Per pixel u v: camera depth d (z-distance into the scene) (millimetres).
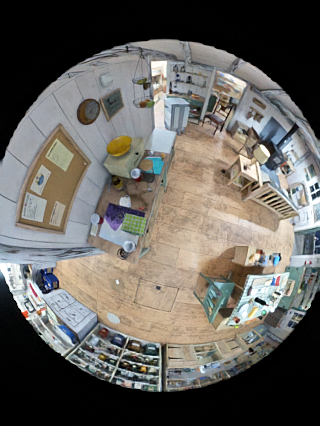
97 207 905
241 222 1783
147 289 1558
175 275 1612
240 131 1912
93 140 573
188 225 1777
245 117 1568
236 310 798
